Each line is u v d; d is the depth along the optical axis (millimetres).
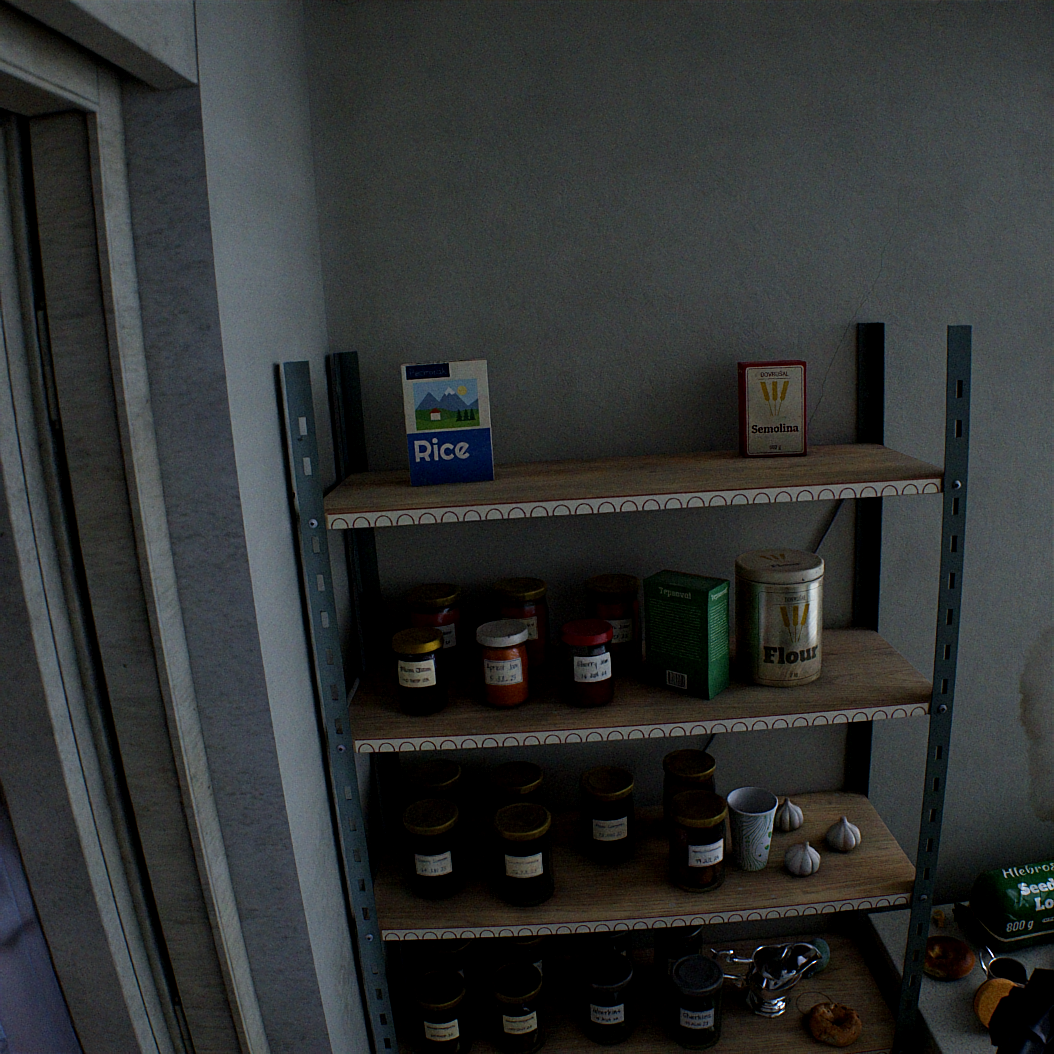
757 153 1280
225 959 962
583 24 1239
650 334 1340
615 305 1331
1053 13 1223
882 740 1490
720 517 1403
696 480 1142
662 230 1306
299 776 1049
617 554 1416
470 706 1233
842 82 1255
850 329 1337
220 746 969
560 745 1490
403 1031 1397
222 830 993
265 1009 1053
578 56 1250
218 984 980
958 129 1267
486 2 1232
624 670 1325
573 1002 1447
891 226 1302
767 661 1223
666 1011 1409
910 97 1258
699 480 1141
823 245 1309
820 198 1294
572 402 1363
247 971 1022
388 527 1407
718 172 1286
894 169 1283
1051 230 1299
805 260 1314
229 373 890
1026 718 1483
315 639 1116
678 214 1301
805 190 1291
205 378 879
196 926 961
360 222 1303
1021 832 1536
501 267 1318
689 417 1368
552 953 1586
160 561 885
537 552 1416
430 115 1269
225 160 891
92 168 773
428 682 1199
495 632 1216
